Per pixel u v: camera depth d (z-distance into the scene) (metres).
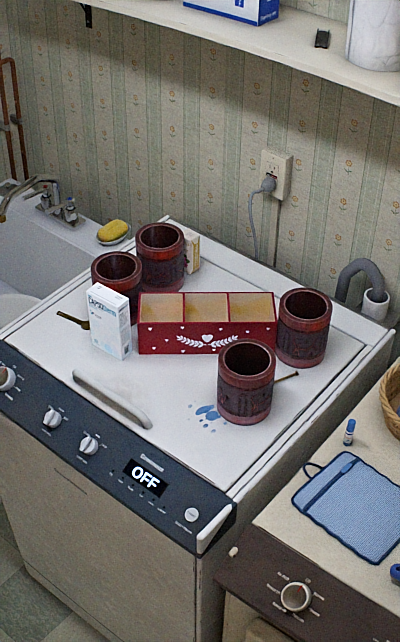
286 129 1.758
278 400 1.581
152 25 1.832
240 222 2.033
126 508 1.470
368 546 1.325
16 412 1.604
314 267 1.949
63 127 2.292
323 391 1.618
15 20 2.151
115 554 1.661
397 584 1.280
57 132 2.325
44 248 2.202
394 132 1.573
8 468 1.810
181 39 1.800
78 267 2.138
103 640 2.161
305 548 1.335
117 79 2.023
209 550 1.405
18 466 1.752
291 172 1.819
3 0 2.085
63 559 1.942
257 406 1.498
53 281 2.259
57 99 2.235
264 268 1.889
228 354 1.507
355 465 1.449
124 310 1.573
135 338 1.700
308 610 1.279
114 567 1.716
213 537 1.388
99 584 1.866
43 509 1.810
